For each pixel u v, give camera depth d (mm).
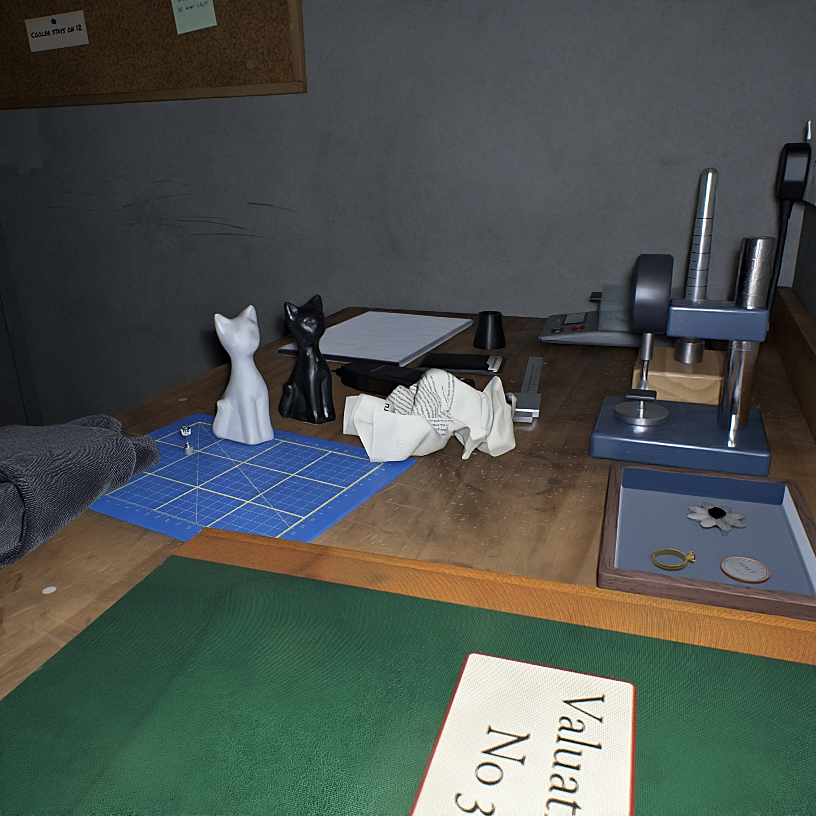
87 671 283
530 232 1035
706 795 223
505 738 246
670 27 892
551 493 509
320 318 627
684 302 547
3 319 1478
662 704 260
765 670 276
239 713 260
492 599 323
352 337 919
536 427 631
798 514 430
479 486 522
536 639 296
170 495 511
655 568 405
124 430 645
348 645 295
